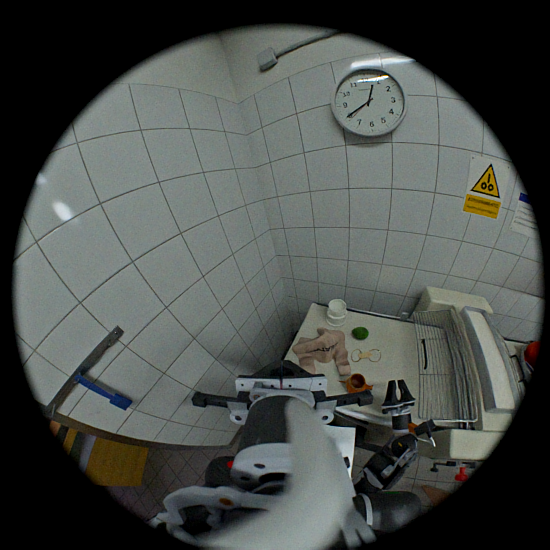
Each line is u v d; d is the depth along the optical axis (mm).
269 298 1080
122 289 320
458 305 437
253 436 61
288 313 1430
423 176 363
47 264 125
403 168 391
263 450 50
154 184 330
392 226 569
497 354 201
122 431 270
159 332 442
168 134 293
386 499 79
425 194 401
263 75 312
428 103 166
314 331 748
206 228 551
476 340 273
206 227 549
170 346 483
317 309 863
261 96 397
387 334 619
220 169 524
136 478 495
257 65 274
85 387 201
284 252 1008
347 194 589
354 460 670
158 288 426
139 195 303
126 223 295
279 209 813
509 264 260
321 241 823
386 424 344
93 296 245
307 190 667
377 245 668
